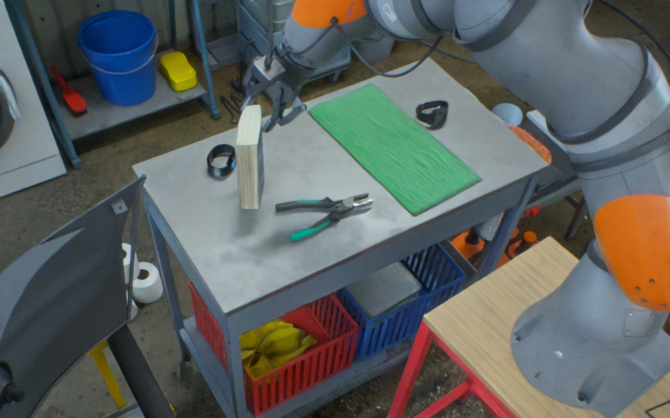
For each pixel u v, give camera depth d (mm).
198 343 1896
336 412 2015
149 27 2519
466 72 2956
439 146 1442
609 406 1132
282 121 1218
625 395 1097
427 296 1750
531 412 1156
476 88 2894
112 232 1190
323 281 1327
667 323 2221
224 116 2759
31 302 1138
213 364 1859
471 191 1376
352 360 1875
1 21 1977
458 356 1232
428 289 1993
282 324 1868
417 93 1550
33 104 2239
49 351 1239
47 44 2659
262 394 1672
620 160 799
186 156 1418
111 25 2562
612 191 830
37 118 2288
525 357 1185
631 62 752
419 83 1571
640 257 842
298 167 1406
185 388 2050
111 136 2678
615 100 758
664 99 775
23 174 2437
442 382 2079
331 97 1536
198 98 2820
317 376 1838
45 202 2471
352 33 1057
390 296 1887
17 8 2110
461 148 1449
